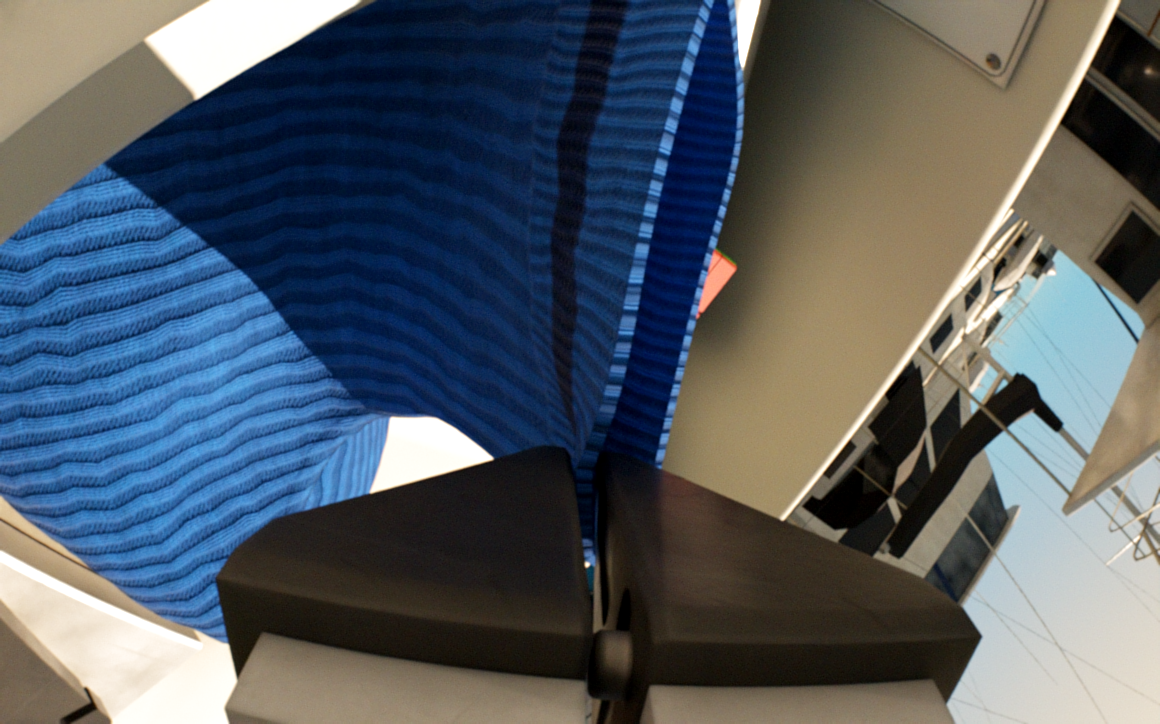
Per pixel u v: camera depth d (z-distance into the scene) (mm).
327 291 141
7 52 50
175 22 54
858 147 215
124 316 110
